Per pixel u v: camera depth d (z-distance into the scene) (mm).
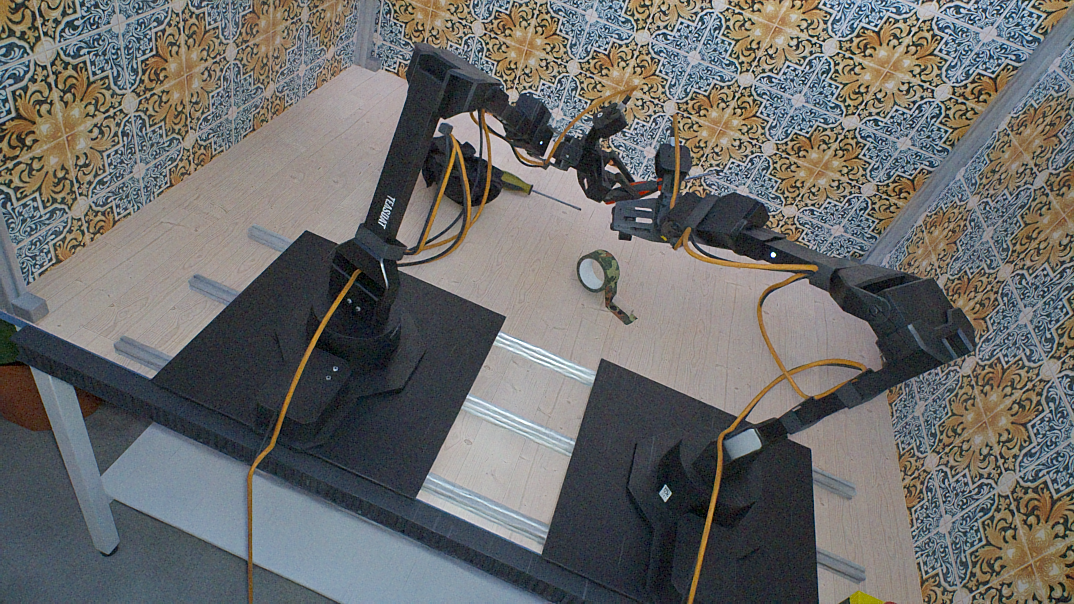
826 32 1327
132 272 1002
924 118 1368
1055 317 951
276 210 1190
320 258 1096
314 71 1476
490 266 1242
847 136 1435
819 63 1365
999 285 1102
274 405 815
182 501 1312
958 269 1236
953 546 957
